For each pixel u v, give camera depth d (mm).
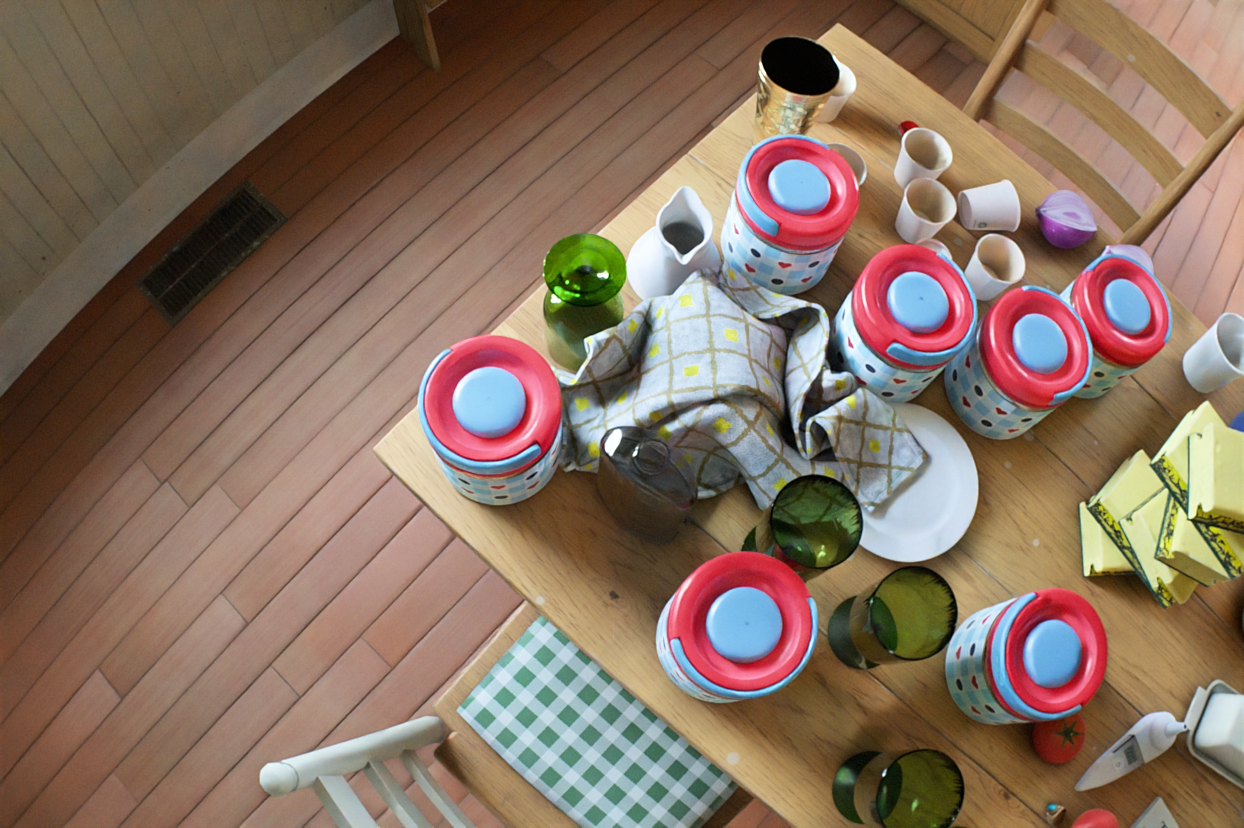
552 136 1916
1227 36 2268
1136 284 853
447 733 1124
